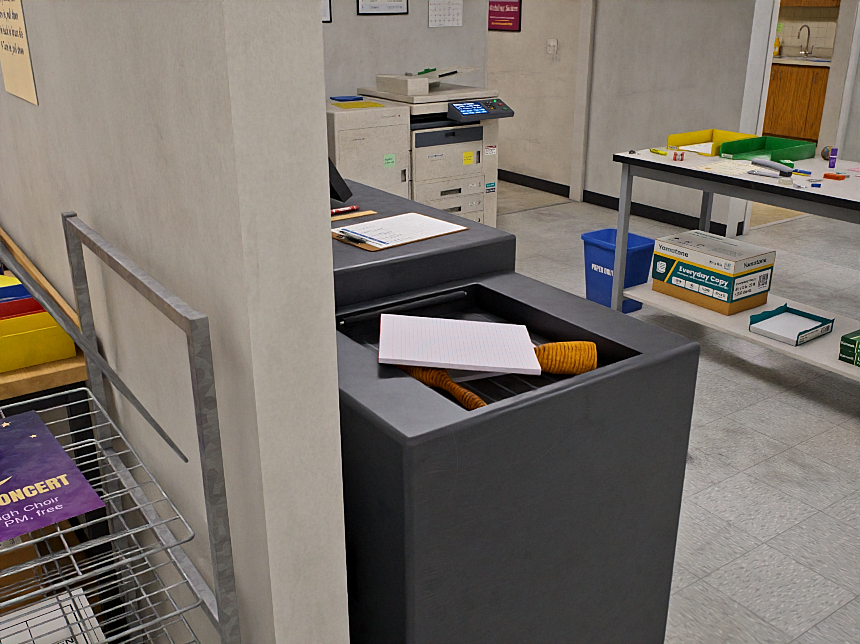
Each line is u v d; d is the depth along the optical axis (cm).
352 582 159.2
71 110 157.8
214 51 95.9
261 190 100.3
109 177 145.2
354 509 150.6
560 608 165.6
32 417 154.5
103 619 202.8
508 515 148.4
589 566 167.0
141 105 122.2
